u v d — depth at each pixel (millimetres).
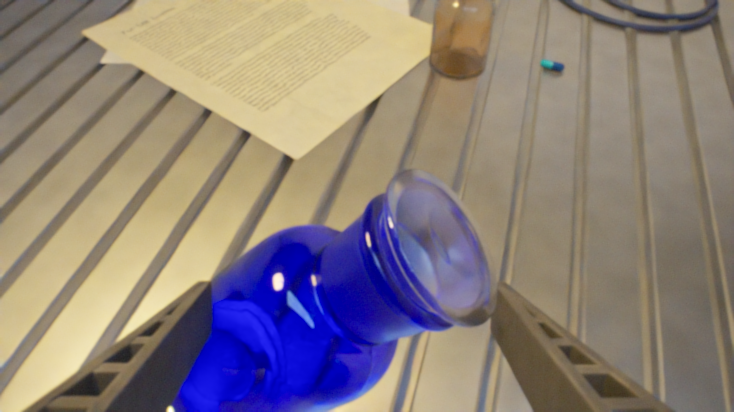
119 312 311
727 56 490
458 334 300
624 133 413
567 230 349
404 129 417
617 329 301
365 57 480
